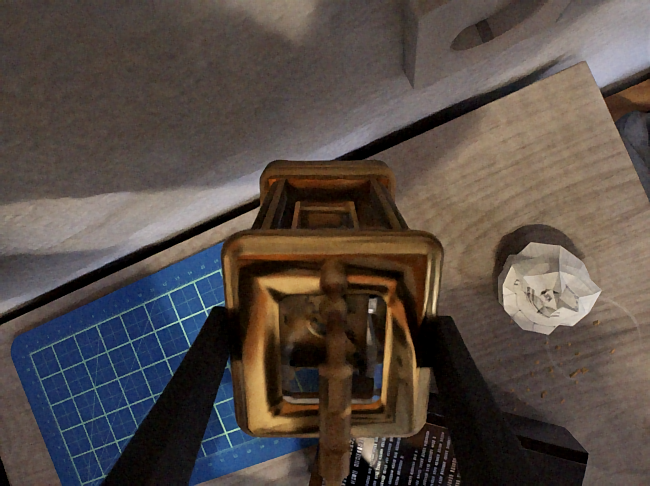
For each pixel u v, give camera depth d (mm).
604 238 316
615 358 317
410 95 267
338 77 194
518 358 329
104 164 183
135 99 143
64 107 131
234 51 139
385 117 294
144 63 126
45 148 150
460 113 384
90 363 391
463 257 334
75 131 147
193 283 370
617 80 598
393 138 372
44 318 403
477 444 67
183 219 348
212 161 237
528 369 328
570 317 288
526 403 328
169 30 116
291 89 186
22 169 157
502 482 60
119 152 178
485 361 334
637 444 316
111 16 102
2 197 173
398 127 339
